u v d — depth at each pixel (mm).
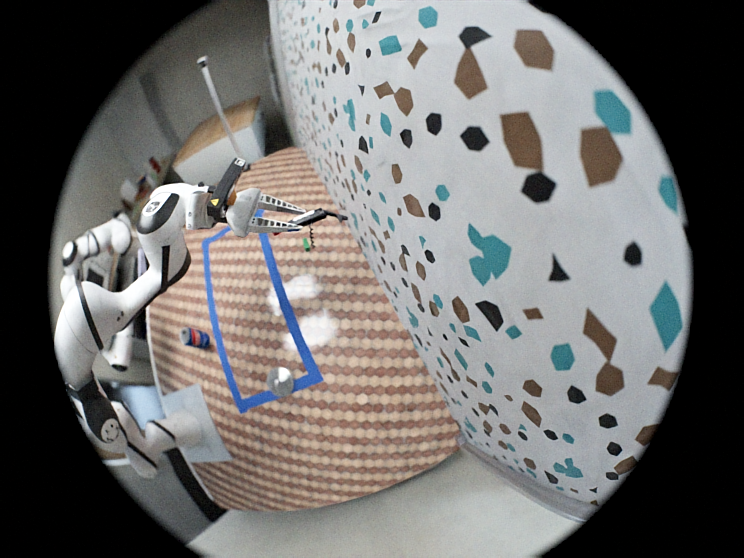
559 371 122
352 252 707
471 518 232
